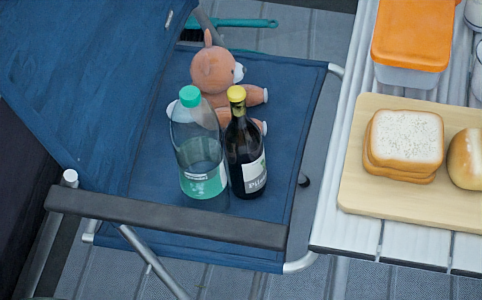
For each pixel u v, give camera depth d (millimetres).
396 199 1437
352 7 2695
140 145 1891
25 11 1499
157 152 1882
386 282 2179
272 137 1886
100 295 2172
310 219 2283
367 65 1614
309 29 2646
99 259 2228
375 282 2179
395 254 1398
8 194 2054
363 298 2156
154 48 1821
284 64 1983
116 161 1670
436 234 1416
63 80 1564
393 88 1584
